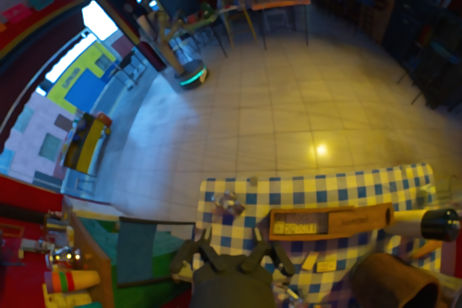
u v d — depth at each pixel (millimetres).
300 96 1212
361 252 174
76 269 334
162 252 610
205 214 357
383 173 214
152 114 2044
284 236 230
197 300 63
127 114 2566
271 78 1435
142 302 361
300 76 1306
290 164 1023
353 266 166
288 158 1047
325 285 177
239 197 344
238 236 305
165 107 1962
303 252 236
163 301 467
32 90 698
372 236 176
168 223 534
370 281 92
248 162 1157
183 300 550
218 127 1412
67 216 627
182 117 1692
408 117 629
